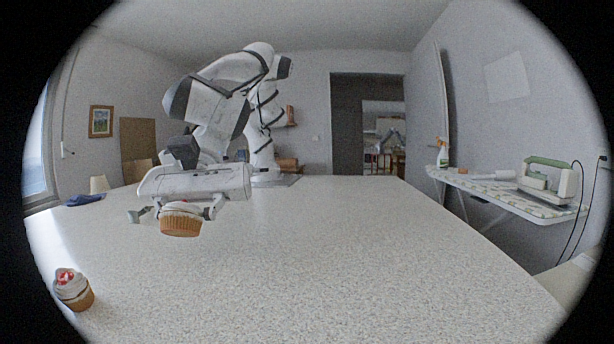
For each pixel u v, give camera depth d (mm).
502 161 863
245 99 360
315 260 287
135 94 1376
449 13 871
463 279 201
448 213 451
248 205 573
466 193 1274
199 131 375
